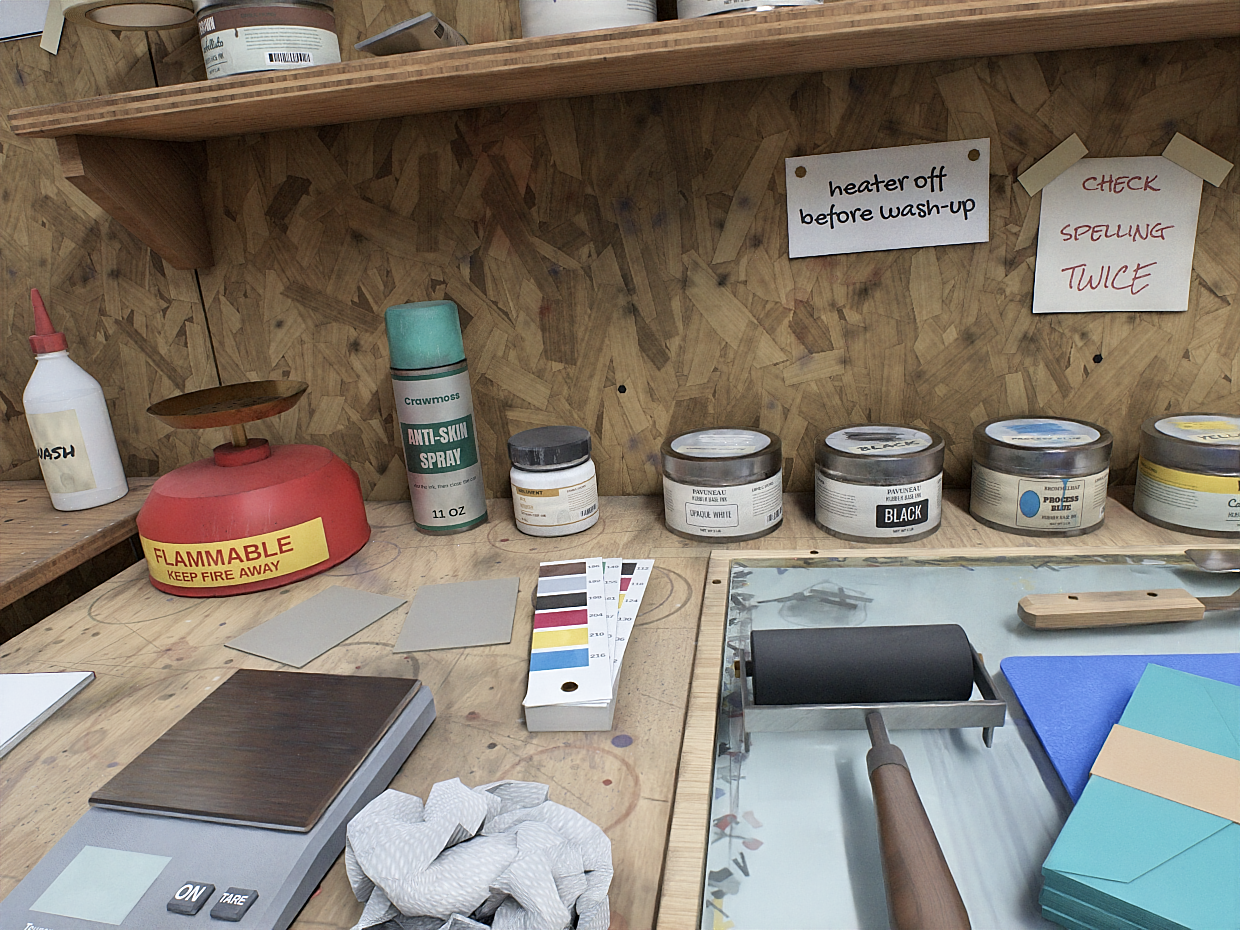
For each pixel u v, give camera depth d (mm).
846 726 376
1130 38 586
